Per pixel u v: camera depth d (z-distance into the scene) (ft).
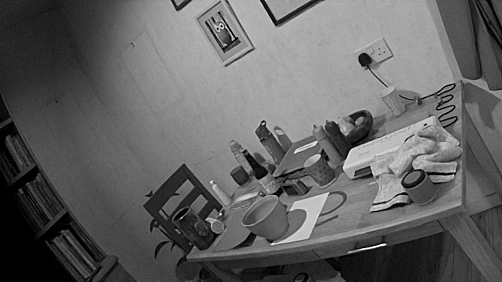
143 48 5.990
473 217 5.737
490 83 4.594
